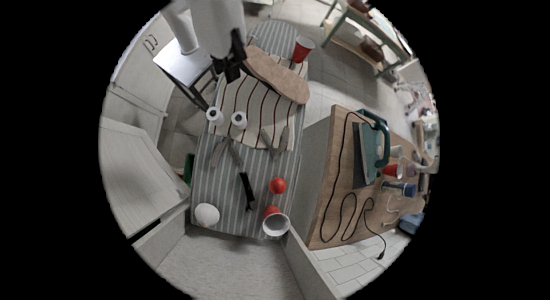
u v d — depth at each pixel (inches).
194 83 19.94
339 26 44.72
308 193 23.72
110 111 16.71
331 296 4.62
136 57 19.78
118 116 20.36
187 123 50.65
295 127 19.08
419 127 73.05
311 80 60.77
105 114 15.00
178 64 18.62
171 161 48.09
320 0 73.33
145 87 29.40
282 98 19.19
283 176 18.21
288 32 20.95
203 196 16.37
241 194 17.18
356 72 67.31
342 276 9.86
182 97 51.09
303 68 20.30
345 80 64.63
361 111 31.41
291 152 18.67
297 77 17.36
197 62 19.20
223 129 17.59
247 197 16.34
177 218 13.02
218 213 15.06
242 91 18.45
